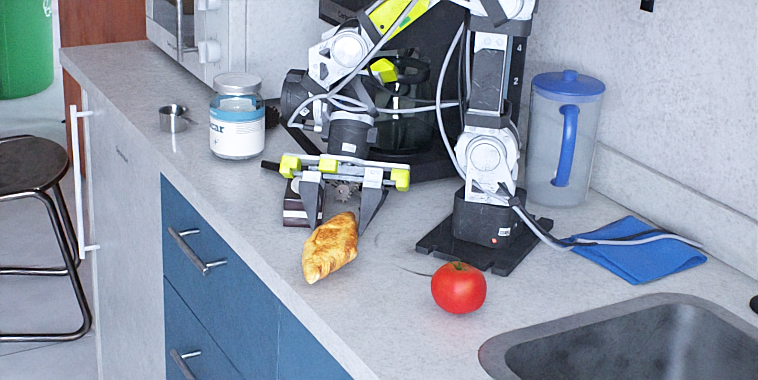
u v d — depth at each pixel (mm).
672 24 1412
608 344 1238
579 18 1574
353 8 1493
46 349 2752
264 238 1381
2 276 3100
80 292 2736
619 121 1531
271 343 1404
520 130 1717
